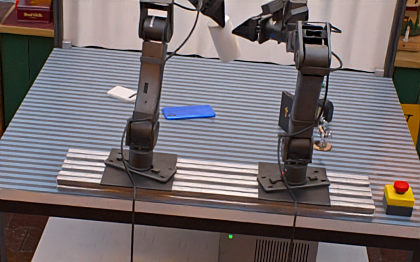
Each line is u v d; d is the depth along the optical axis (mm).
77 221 3104
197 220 2161
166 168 2178
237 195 2118
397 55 3147
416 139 3298
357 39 2943
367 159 2413
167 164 2216
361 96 2795
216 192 2121
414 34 3210
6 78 3267
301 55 1943
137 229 3086
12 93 3298
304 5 2227
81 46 3000
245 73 2897
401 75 3169
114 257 2926
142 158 2139
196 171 2231
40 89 2669
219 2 2328
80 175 2148
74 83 2726
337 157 2411
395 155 2446
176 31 2974
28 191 2139
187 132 2481
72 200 2143
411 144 2515
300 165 2134
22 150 2318
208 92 2738
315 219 2124
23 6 3141
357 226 2126
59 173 2149
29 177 2196
